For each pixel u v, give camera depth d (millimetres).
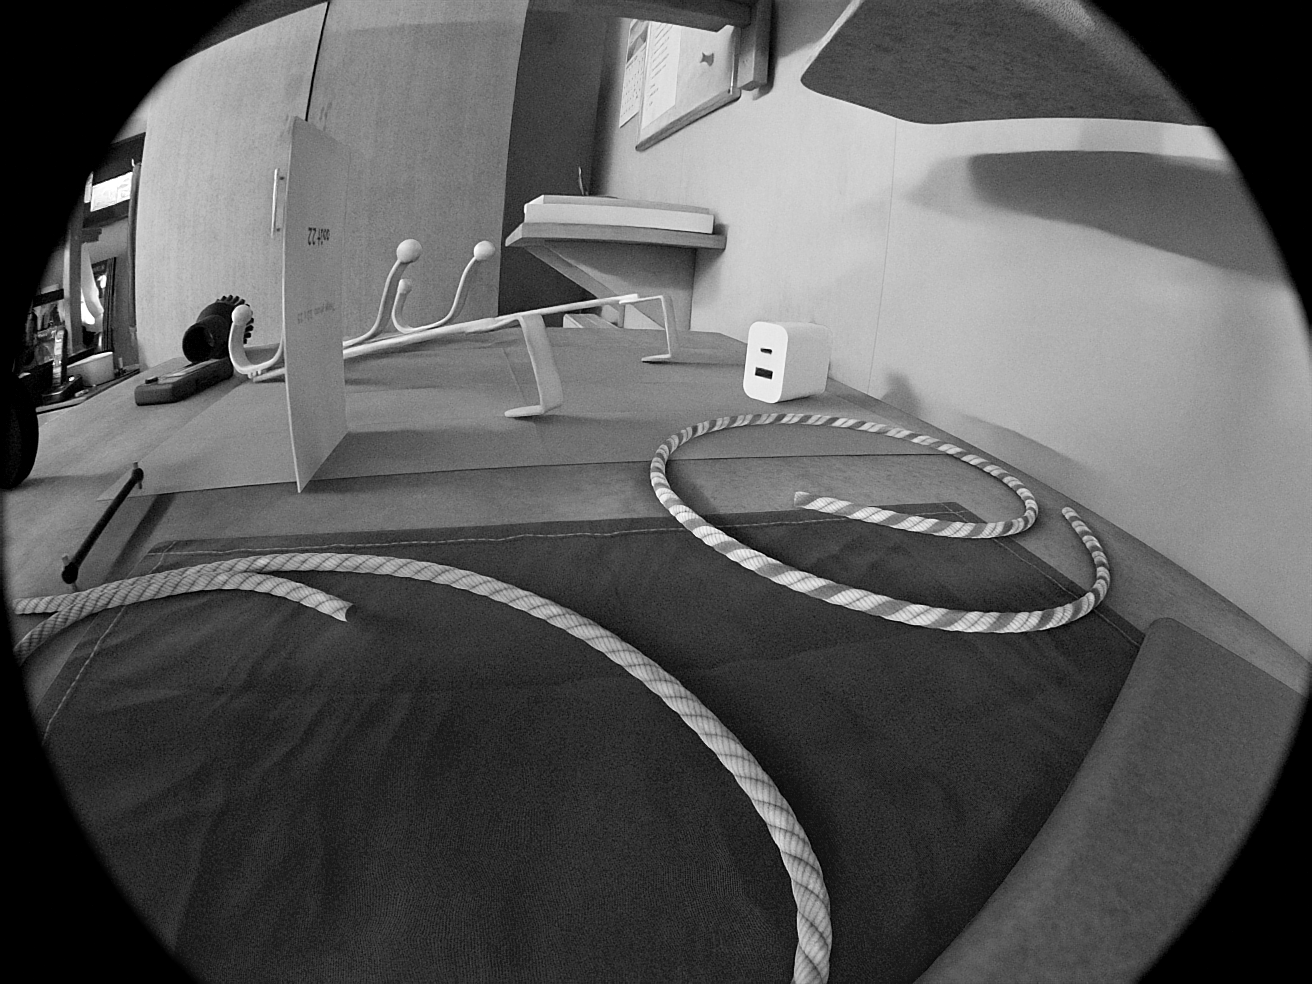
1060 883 60
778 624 139
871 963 60
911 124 336
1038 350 275
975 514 219
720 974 59
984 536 193
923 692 117
